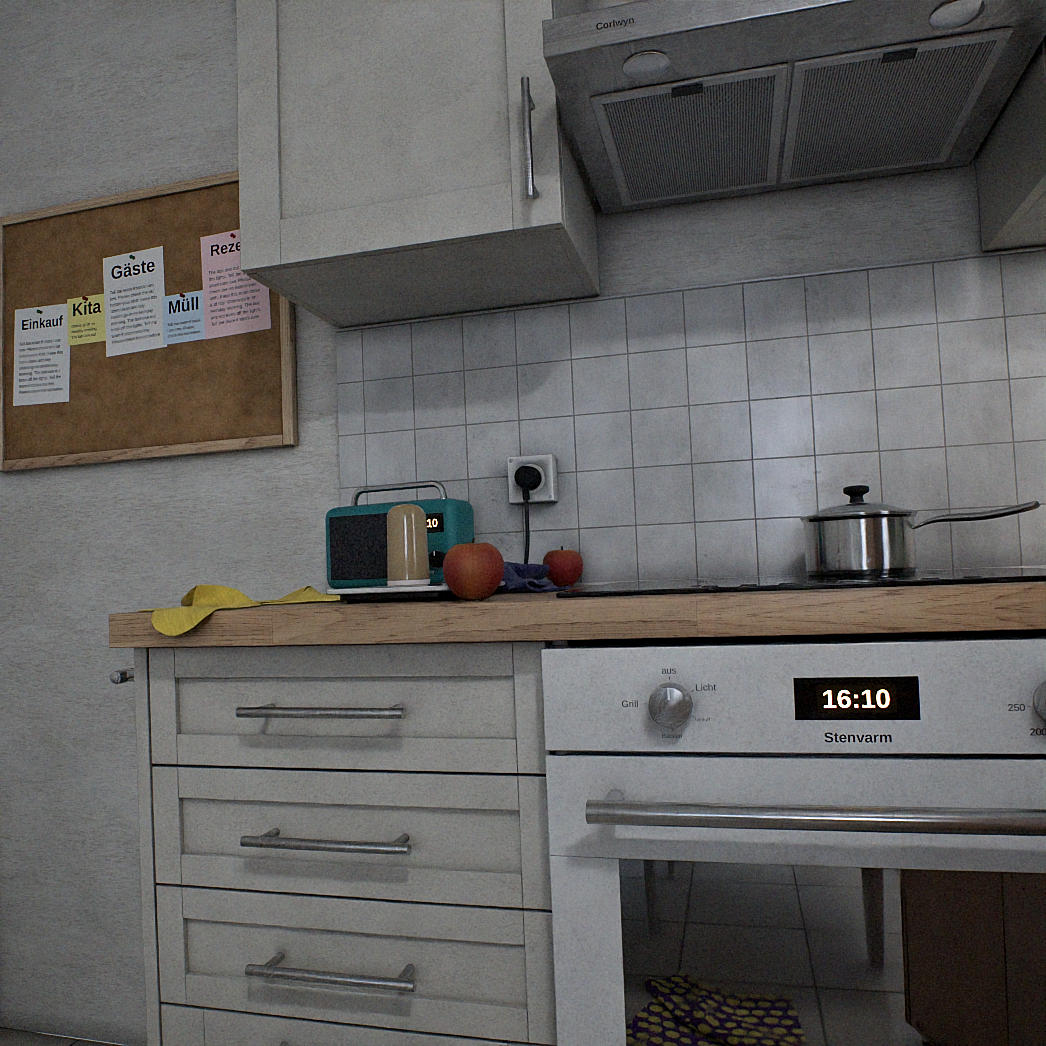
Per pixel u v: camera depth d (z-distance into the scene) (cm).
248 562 162.4
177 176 169.1
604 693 81.9
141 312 168.3
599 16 98.5
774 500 137.4
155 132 170.8
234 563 163.2
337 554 141.4
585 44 98.8
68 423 172.2
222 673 97.3
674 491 141.5
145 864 99.3
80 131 175.6
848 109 113.0
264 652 96.0
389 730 92.8
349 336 157.4
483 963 89.4
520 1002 88.2
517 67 116.7
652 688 80.8
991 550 129.1
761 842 77.9
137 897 166.7
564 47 99.5
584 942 81.7
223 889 96.9
